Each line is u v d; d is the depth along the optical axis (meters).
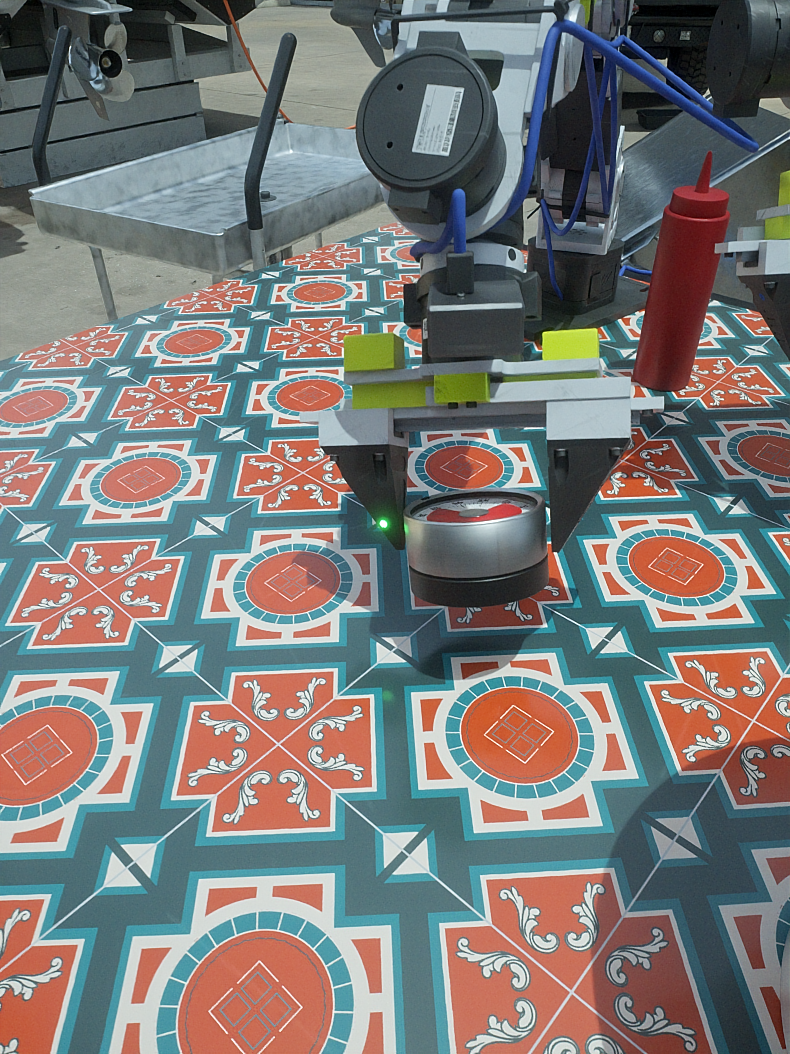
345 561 0.539
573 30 0.344
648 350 0.713
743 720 0.425
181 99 5.416
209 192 1.968
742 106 0.465
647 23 5.664
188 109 5.487
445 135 0.320
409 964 0.327
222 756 0.413
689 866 0.359
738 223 1.827
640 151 2.117
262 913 0.346
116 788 0.398
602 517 0.574
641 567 0.529
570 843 0.370
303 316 0.883
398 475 0.441
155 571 0.534
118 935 0.338
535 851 0.367
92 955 0.331
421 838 0.374
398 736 0.421
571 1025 0.307
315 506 0.591
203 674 0.459
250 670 0.461
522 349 0.334
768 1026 0.305
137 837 0.376
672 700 0.438
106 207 1.850
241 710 0.437
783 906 0.343
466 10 0.353
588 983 0.320
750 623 0.485
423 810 0.386
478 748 0.414
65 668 0.464
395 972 0.325
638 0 5.231
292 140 2.300
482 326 0.328
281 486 0.613
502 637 0.479
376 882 0.356
